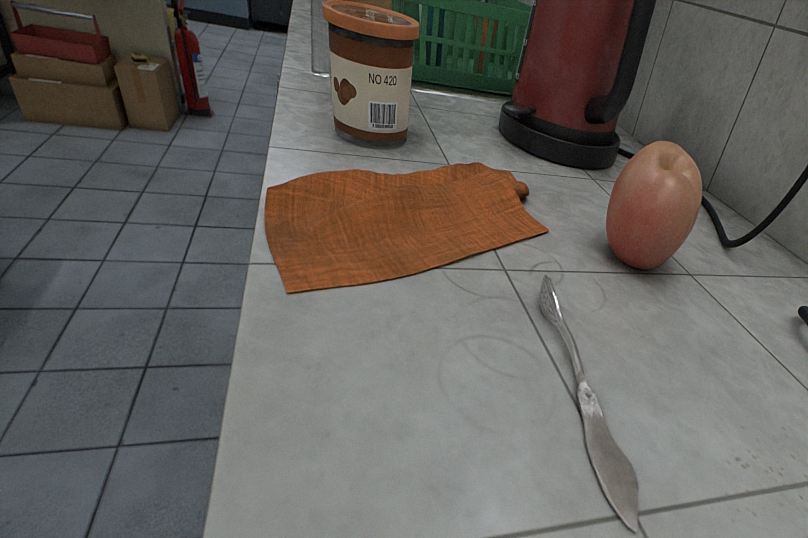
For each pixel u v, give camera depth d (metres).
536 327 0.300
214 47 4.250
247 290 0.271
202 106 2.951
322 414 0.216
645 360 0.297
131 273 1.738
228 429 0.200
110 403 1.314
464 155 0.516
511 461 0.217
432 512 0.190
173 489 1.168
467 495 0.199
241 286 1.808
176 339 1.540
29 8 2.360
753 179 0.531
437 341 0.271
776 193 0.505
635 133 0.727
